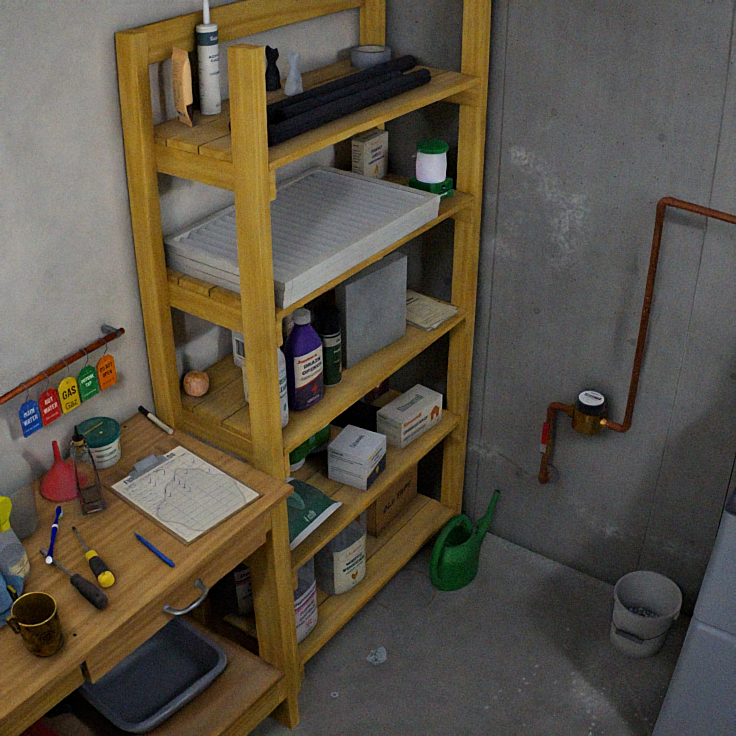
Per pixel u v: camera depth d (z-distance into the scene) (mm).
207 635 2528
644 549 2928
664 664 2768
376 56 2471
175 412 2377
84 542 1941
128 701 2309
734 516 2002
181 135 2018
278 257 2162
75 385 2081
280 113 2039
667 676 2726
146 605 1800
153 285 2183
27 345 1986
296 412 2364
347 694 2687
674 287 2482
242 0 2170
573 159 2491
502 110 2548
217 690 2364
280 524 2183
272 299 2012
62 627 1731
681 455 2698
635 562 2972
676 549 2853
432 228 2867
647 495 2832
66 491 2051
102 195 2035
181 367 2448
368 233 2252
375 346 2596
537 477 3059
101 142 1980
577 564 3122
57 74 1814
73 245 2010
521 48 2428
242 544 2043
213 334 2516
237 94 1773
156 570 1880
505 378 2959
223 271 2123
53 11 1745
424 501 3257
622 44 2259
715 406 2562
